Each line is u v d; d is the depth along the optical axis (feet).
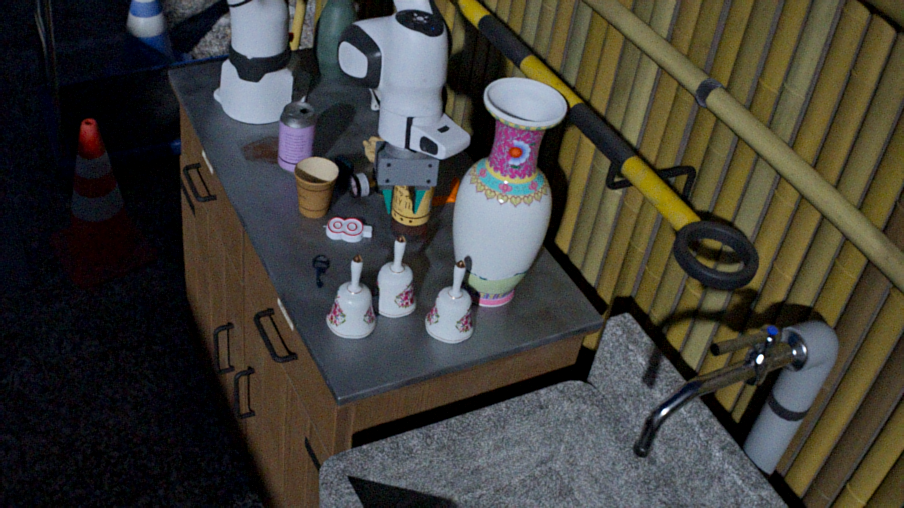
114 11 12.782
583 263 5.867
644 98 5.019
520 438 5.086
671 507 4.644
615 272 5.595
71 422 7.674
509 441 5.052
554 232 6.104
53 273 8.911
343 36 4.565
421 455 4.750
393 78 4.417
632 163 4.488
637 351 4.822
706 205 4.782
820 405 4.324
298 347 5.250
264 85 6.109
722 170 4.639
